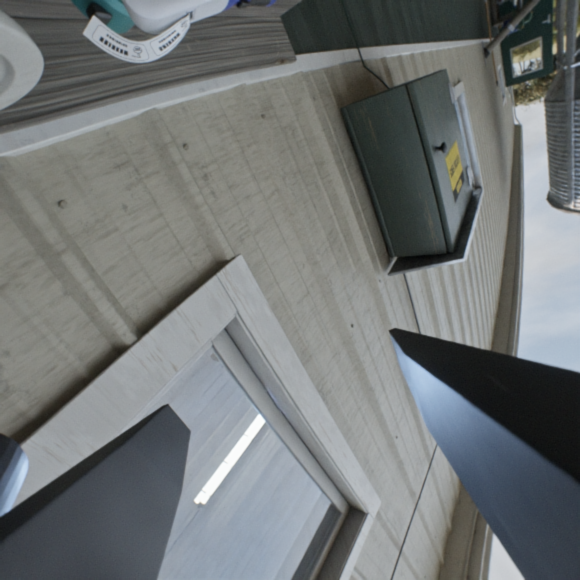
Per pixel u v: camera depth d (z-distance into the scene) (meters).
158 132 0.469
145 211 0.473
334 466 0.834
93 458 0.050
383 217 1.029
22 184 0.332
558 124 3.830
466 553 1.918
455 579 1.831
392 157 0.891
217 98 0.573
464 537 1.998
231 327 0.626
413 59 1.477
